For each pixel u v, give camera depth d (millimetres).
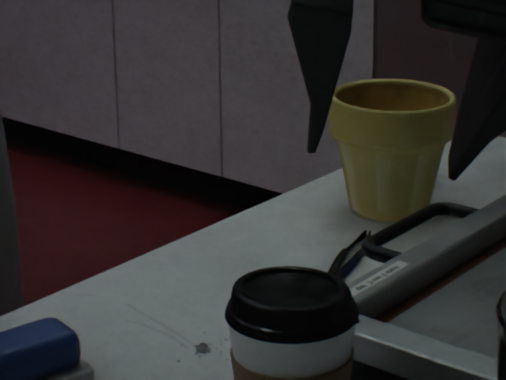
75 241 2917
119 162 3395
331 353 570
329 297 580
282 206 997
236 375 588
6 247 1127
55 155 3558
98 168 3439
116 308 814
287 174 2894
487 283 757
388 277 725
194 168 3099
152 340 769
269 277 602
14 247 1161
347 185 974
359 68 2671
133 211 3108
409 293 737
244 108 2930
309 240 926
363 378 677
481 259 793
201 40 2965
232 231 946
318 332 561
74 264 2783
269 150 2912
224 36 2912
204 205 3144
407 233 937
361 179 951
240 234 940
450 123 938
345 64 2694
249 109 2920
